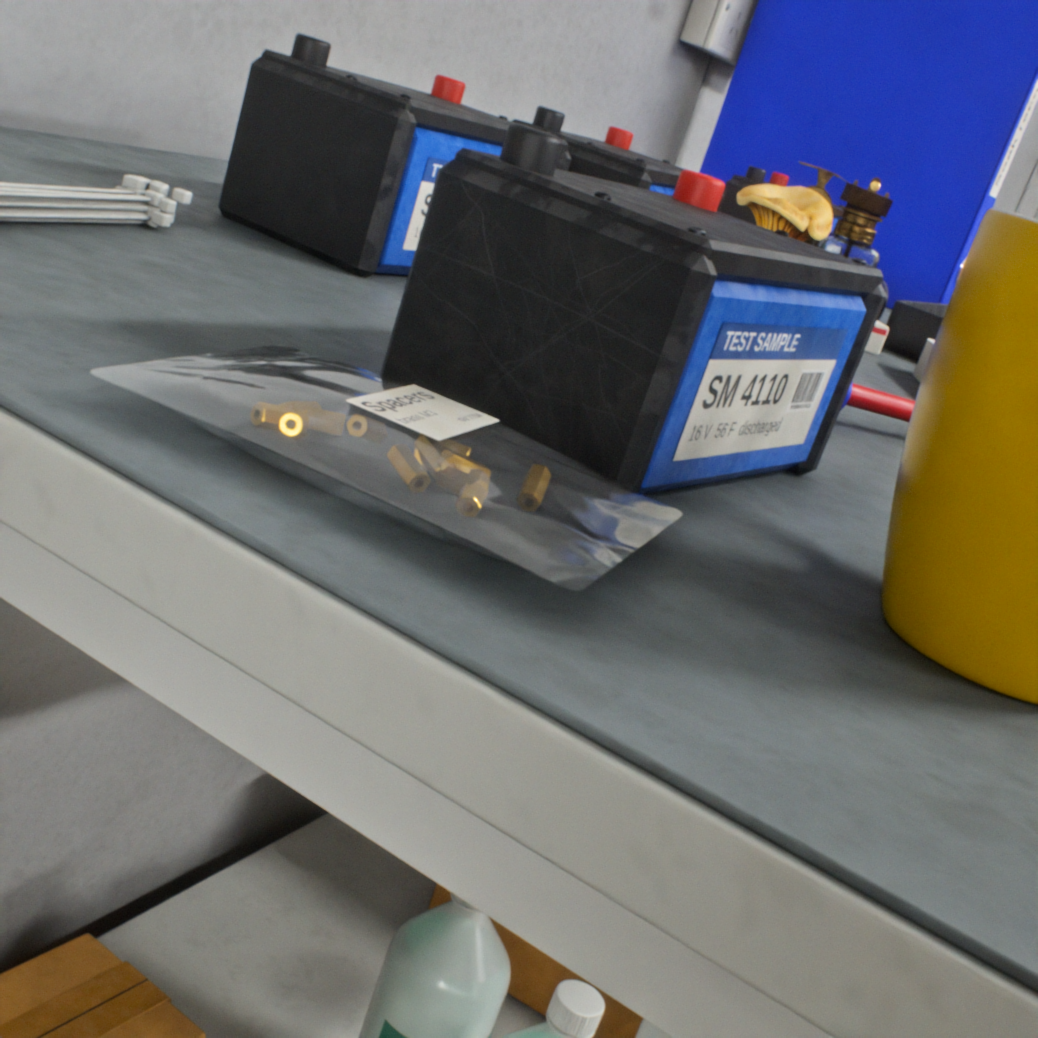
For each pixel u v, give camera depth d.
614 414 0.356
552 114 0.736
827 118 1.297
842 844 0.223
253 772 1.203
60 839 0.997
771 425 0.425
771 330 0.391
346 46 0.889
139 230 0.524
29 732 0.914
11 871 0.963
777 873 0.219
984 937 0.209
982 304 0.306
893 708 0.290
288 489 0.301
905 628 0.332
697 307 0.343
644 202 0.401
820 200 0.785
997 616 0.310
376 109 0.557
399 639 0.252
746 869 0.222
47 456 0.292
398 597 0.263
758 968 0.223
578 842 0.237
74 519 0.290
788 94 1.312
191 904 1.112
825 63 1.290
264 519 0.280
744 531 0.386
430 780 0.252
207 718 0.320
